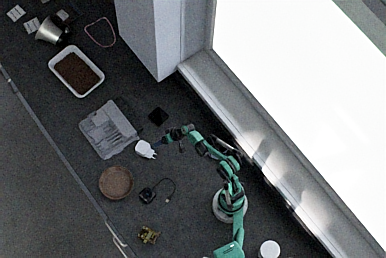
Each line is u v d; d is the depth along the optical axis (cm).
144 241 256.5
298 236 261.7
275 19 208.5
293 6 193.2
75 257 345.3
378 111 186.2
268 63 233.7
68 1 302.9
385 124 187.0
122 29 273.6
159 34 239.9
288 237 261.4
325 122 221.7
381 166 204.4
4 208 354.6
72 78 285.6
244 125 263.0
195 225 262.5
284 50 216.4
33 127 374.4
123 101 283.2
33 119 376.4
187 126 248.1
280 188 253.0
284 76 228.6
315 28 189.8
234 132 261.7
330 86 203.3
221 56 269.8
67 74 286.1
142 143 272.4
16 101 380.6
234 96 268.0
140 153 271.0
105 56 291.7
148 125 279.1
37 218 353.1
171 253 257.6
